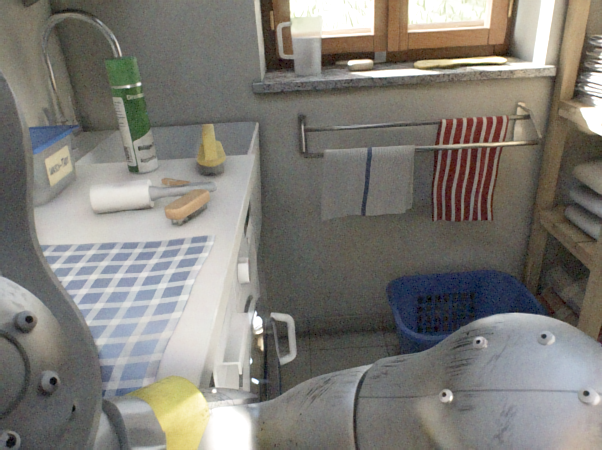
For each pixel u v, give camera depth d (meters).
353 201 1.514
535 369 0.162
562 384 0.154
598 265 1.354
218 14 1.422
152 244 0.747
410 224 1.746
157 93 1.517
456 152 1.530
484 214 1.640
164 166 1.098
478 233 1.770
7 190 0.087
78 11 1.194
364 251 1.790
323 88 1.496
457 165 1.552
